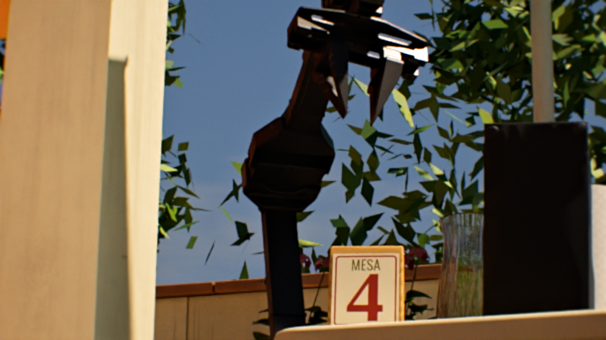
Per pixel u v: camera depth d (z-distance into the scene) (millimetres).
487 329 1364
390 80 1670
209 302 6391
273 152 1966
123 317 3695
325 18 1801
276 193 1998
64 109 3757
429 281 6046
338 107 1651
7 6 4011
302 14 1681
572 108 7851
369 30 1706
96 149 3691
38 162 3747
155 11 3990
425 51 1721
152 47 3958
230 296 6361
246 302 6326
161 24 4014
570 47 8784
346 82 1650
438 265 6012
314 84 1882
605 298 1788
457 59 8132
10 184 3763
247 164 1993
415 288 6061
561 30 8149
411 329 1389
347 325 1413
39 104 3790
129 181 3785
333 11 1683
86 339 3568
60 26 3827
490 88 8362
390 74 1672
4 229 3735
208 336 6353
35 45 3842
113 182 3713
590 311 1337
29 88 3815
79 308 3596
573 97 7831
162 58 4003
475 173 9056
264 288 6277
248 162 1995
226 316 6345
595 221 1809
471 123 7969
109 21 3773
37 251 3682
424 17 9000
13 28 3883
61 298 3622
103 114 3709
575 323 1337
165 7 4043
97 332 3578
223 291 6347
